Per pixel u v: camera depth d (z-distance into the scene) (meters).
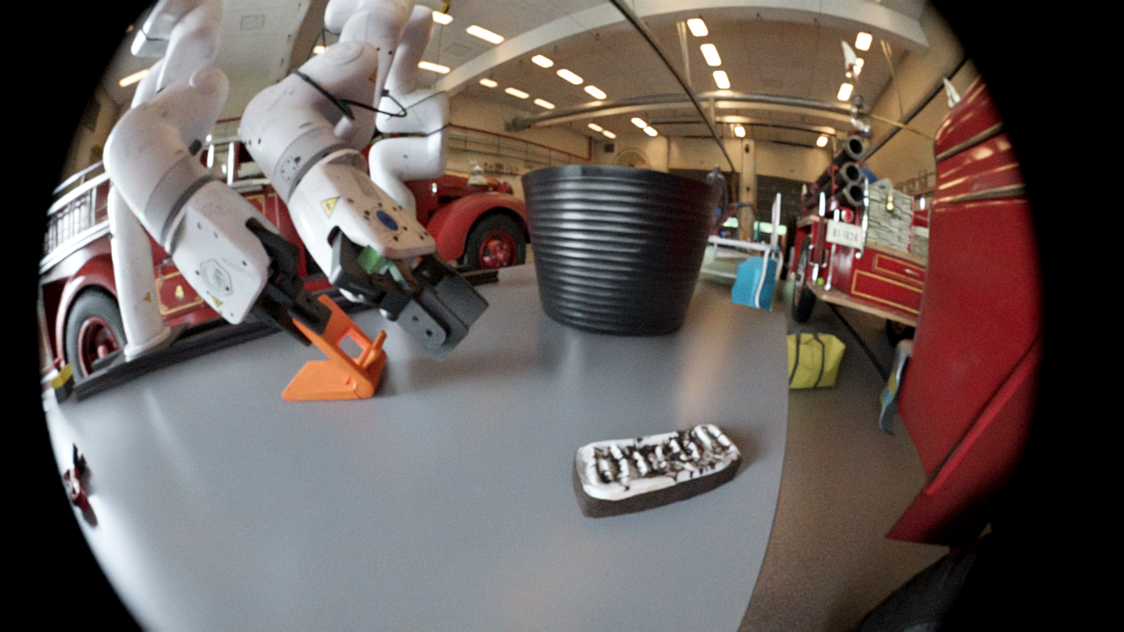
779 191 11.890
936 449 0.163
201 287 0.153
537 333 0.444
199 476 0.115
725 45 5.070
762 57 4.941
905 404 0.319
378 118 0.480
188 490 0.097
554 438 0.230
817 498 0.735
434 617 0.092
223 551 0.076
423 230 0.245
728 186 13.685
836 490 0.731
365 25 0.218
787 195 11.654
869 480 0.692
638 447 0.186
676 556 0.125
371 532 0.133
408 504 0.158
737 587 0.097
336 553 0.113
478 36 6.073
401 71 0.427
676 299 0.410
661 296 0.397
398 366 0.333
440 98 0.493
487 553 0.133
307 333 0.229
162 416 0.147
